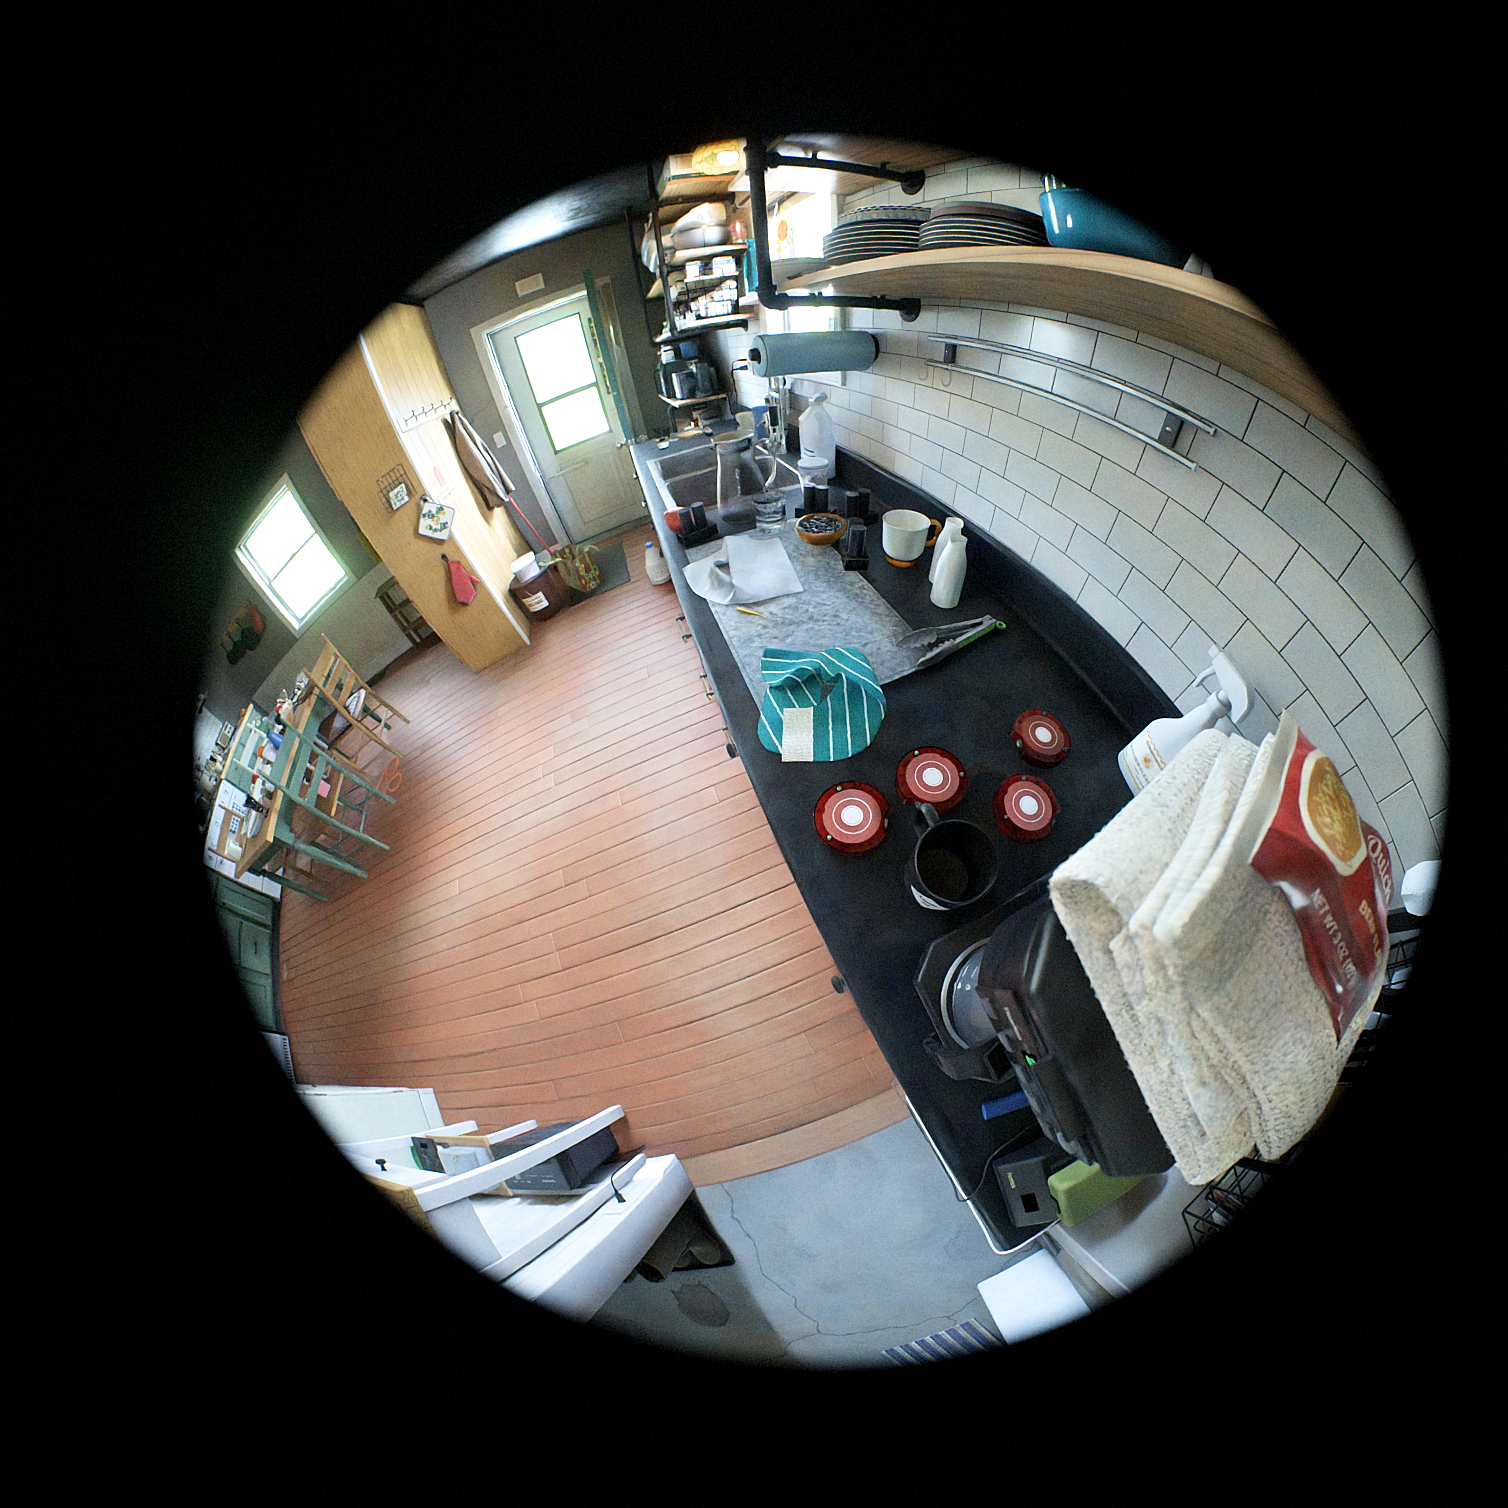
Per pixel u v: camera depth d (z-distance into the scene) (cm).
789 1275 53.9
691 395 157.5
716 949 122.4
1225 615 33.4
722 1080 98.5
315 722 108.1
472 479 151.0
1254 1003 7.0
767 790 52.8
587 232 65.6
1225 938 8.3
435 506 110.8
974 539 72.4
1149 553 40.8
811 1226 67.7
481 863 135.9
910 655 64.3
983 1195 24.2
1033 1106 15.8
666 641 199.5
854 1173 79.9
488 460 151.1
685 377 146.5
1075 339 28.7
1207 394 19.1
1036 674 62.5
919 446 73.6
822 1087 97.6
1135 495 37.9
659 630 204.7
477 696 189.4
